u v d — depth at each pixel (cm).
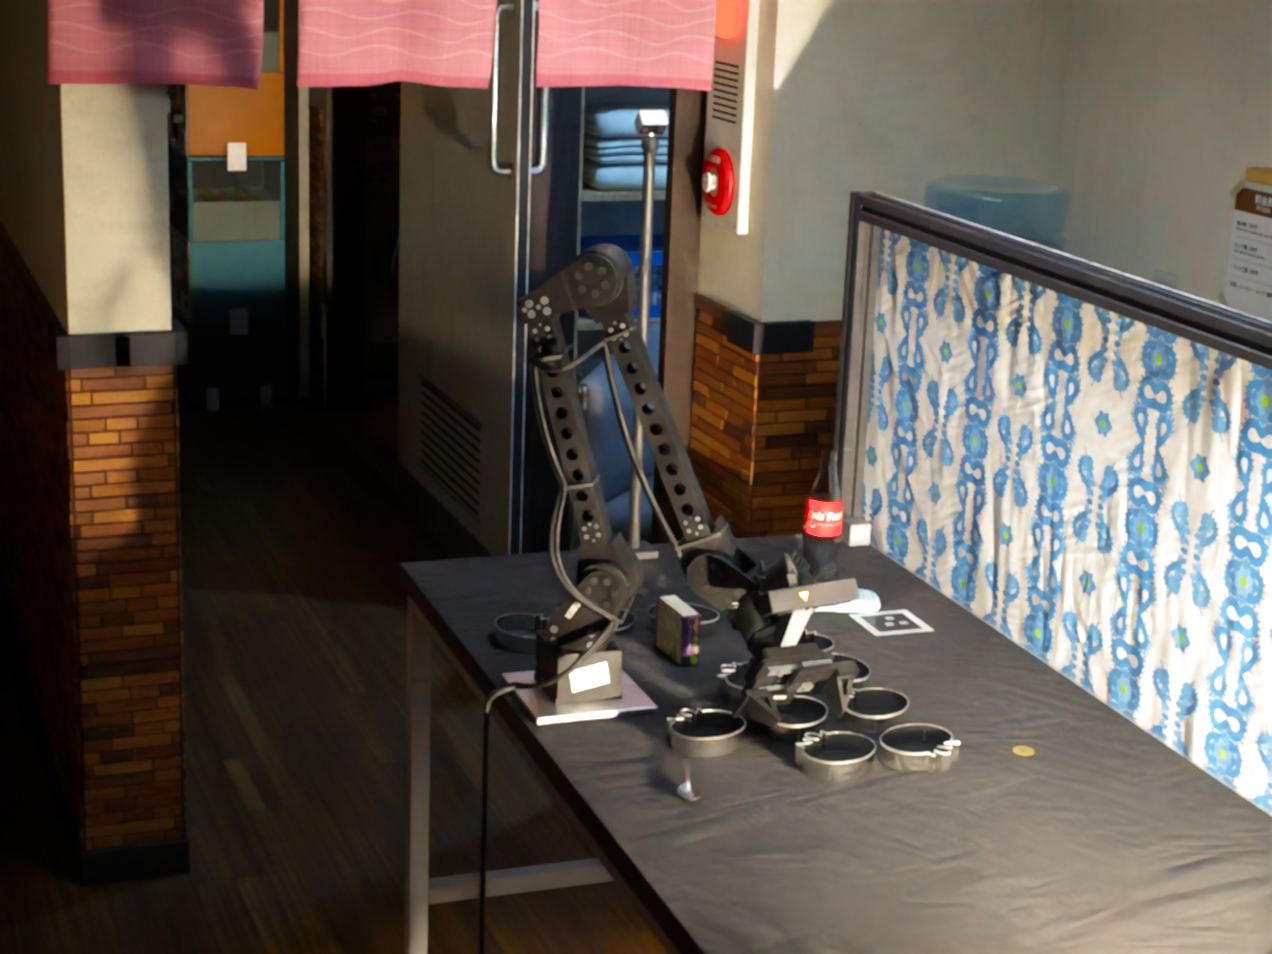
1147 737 268.3
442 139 548.8
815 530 317.6
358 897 378.3
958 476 313.7
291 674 481.7
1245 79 346.8
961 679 285.6
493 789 425.3
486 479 530.9
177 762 378.9
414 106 571.8
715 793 246.5
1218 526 253.2
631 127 517.8
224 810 410.9
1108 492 275.6
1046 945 213.9
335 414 712.9
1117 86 380.6
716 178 391.2
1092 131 388.8
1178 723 263.4
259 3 345.7
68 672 378.9
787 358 388.9
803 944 212.0
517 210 495.4
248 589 537.2
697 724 264.8
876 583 323.8
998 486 302.6
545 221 507.2
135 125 347.9
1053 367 286.7
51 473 384.8
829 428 396.4
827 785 250.0
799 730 261.2
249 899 375.9
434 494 577.0
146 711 374.4
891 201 326.0
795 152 379.4
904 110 385.2
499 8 484.7
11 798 412.4
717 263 402.5
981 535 308.1
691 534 263.5
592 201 547.4
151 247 354.1
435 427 571.9
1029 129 395.7
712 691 277.7
